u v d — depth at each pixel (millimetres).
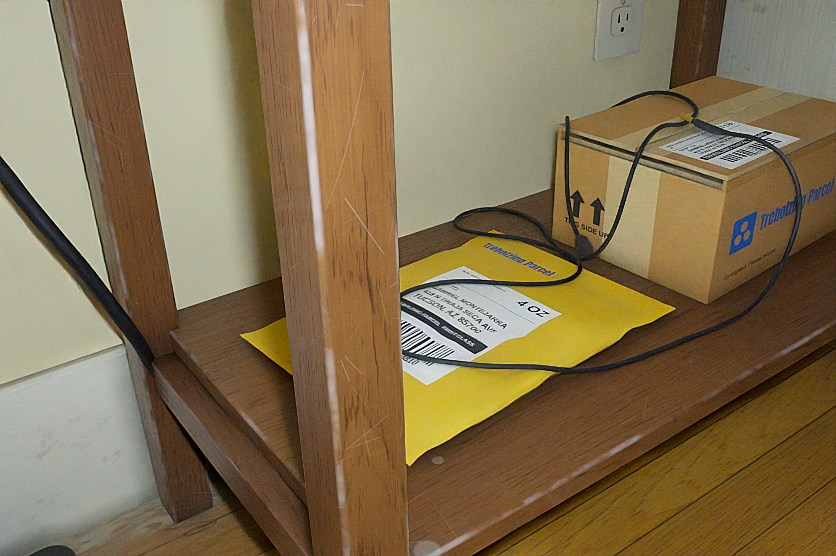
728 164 607
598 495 717
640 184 649
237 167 670
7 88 547
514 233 757
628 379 554
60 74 563
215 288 701
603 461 487
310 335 330
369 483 364
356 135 291
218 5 610
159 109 614
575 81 860
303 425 367
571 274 670
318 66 272
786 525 680
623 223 675
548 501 468
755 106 730
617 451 493
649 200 647
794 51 861
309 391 349
